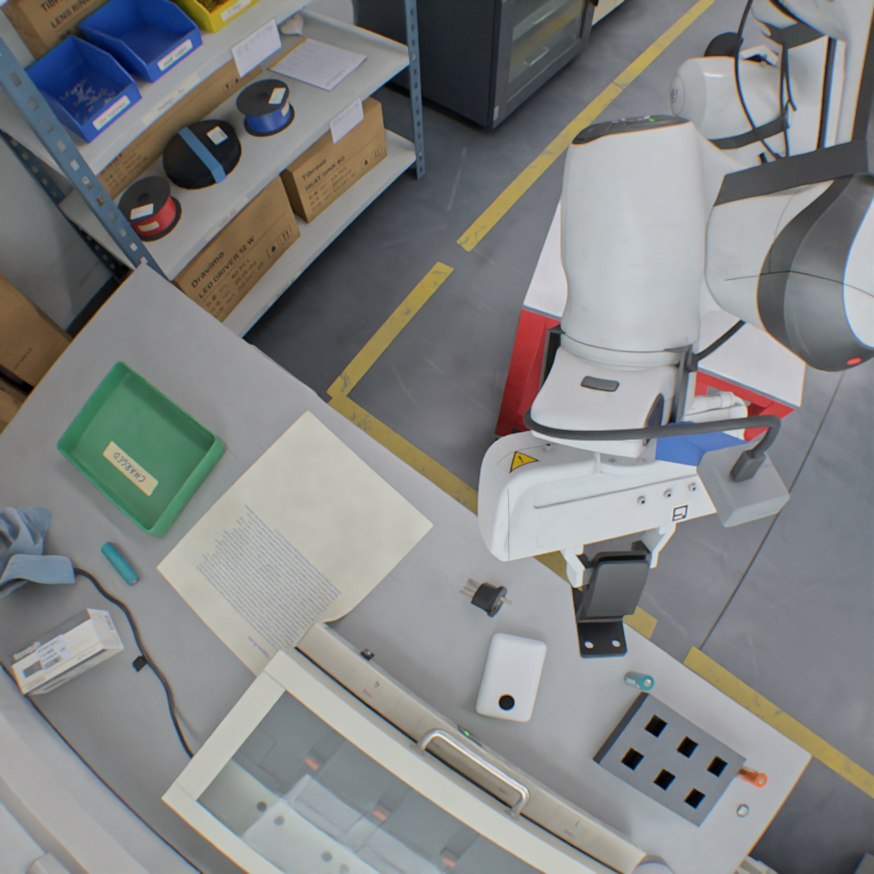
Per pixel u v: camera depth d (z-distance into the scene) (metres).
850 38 0.248
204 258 1.348
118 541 0.746
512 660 0.682
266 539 0.746
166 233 1.210
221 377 0.811
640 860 0.572
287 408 0.797
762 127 0.577
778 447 1.581
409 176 1.846
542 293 0.905
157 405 0.796
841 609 1.444
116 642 0.690
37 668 0.640
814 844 1.251
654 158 0.299
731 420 0.255
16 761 0.528
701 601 1.466
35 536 0.729
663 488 0.423
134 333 0.834
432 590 0.728
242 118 1.311
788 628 1.436
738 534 1.514
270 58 1.378
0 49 0.578
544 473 0.383
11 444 0.786
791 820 1.277
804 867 1.233
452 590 0.728
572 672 0.698
